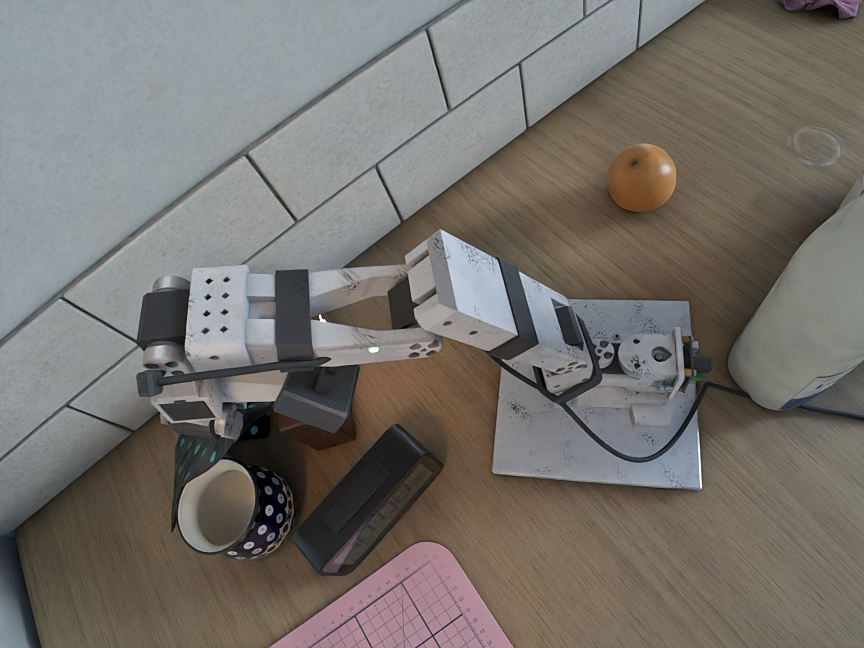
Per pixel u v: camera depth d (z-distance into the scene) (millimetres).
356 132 477
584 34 568
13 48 281
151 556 491
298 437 451
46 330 413
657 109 594
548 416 452
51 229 370
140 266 431
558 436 442
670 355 380
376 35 430
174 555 486
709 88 590
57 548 520
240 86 390
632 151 494
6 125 306
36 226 362
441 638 396
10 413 442
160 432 556
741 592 361
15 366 415
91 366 467
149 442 554
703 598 367
